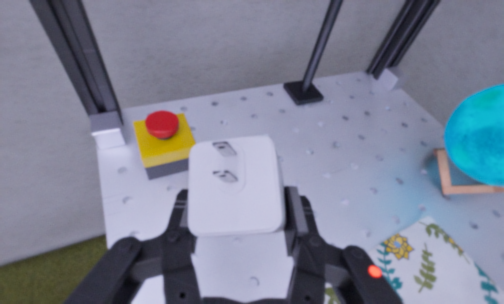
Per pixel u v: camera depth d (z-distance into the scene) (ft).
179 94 2.261
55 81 1.769
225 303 0.322
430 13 1.614
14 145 2.027
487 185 1.258
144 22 1.696
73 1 0.872
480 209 1.336
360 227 1.180
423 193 1.351
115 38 1.704
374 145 1.526
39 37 1.540
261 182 0.397
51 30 0.911
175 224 0.428
